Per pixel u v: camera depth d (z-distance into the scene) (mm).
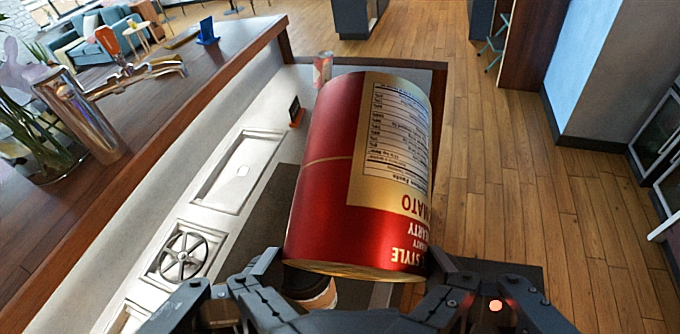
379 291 512
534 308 87
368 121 155
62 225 464
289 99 964
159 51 1021
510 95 2285
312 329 74
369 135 151
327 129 162
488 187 1703
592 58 1406
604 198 1517
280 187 707
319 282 381
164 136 630
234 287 109
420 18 3593
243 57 865
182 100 706
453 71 2614
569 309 1164
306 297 383
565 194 1582
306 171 160
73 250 448
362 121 155
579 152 1782
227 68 805
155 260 610
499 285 108
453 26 3332
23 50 4137
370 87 165
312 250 132
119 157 578
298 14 4266
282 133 850
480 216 1580
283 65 1143
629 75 1355
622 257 1270
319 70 918
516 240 1446
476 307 109
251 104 978
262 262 137
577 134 1739
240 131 882
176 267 615
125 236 574
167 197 685
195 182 759
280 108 935
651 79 1323
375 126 154
